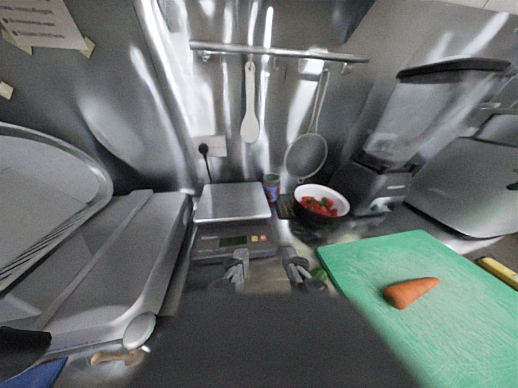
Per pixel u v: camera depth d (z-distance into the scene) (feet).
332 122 1.743
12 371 0.347
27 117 1.234
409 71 1.116
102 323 0.670
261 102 1.467
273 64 1.283
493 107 1.310
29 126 1.276
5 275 0.476
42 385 0.666
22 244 0.505
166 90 1.274
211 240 1.231
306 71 1.359
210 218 1.231
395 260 1.209
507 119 1.210
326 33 1.208
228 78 1.294
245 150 1.790
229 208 1.351
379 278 1.081
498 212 1.269
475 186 1.366
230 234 1.290
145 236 1.099
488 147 1.292
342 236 1.472
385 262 1.192
